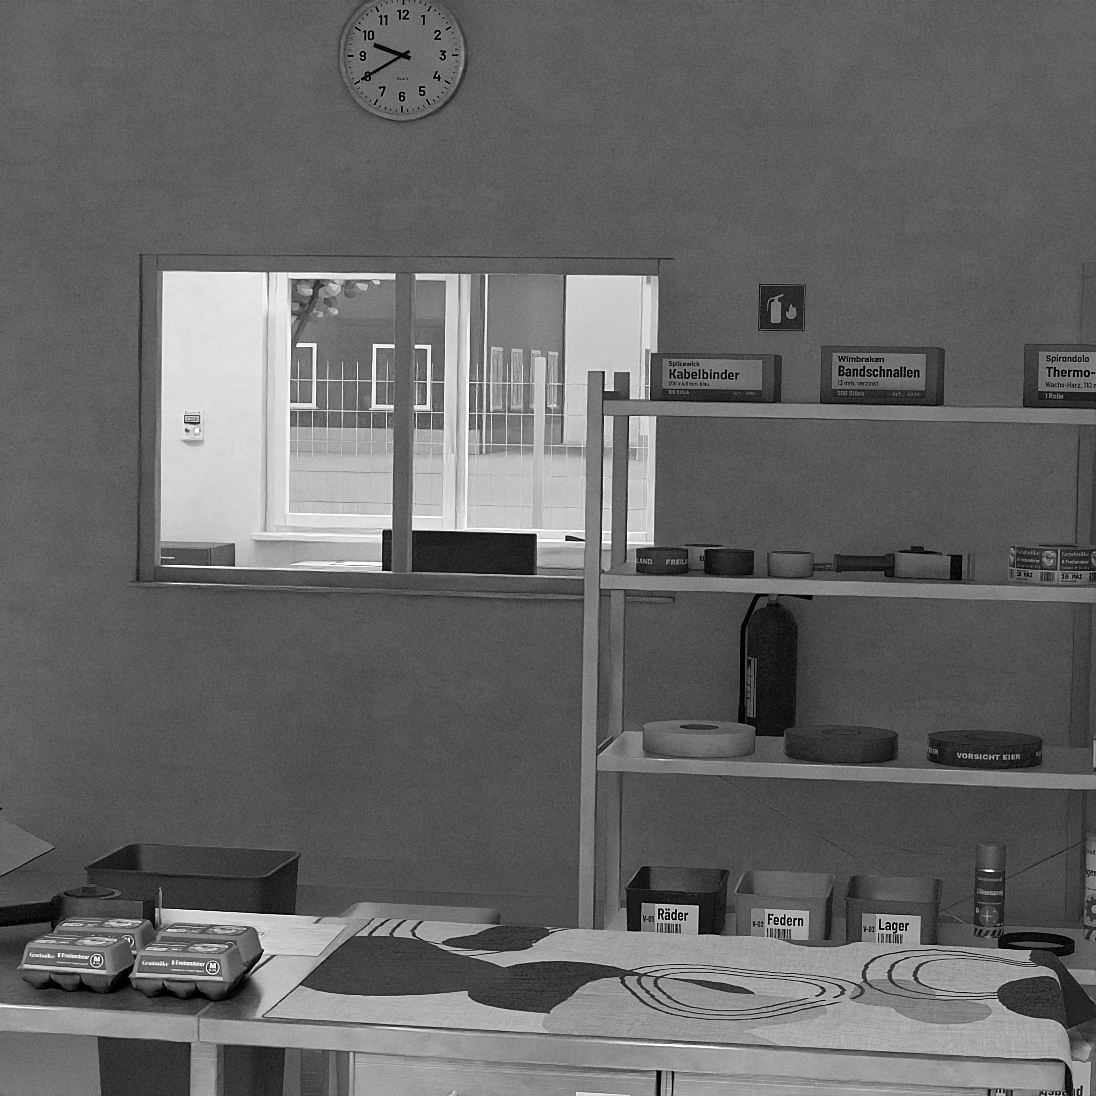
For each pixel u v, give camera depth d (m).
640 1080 3.663
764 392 5.538
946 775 5.444
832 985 3.993
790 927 5.539
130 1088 5.855
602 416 5.521
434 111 8.687
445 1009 3.802
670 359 5.566
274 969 4.044
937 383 5.472
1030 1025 3.755
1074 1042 4.314
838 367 5.504
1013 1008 3.859
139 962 3.828
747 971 4.081
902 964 4.145
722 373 5.550
